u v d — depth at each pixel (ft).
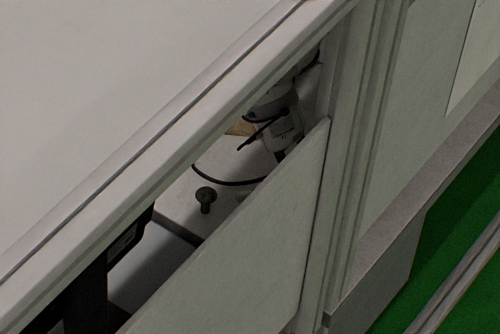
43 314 4.978
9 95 3.971
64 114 3.937
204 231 6.182
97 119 3.934
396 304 9.510
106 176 3.533
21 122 3.904
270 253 4.964
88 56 4.101
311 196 5.043
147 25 4.210
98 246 3.490
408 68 5.287
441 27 5.393
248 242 4.688
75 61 4.083
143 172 3.551
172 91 4.030
